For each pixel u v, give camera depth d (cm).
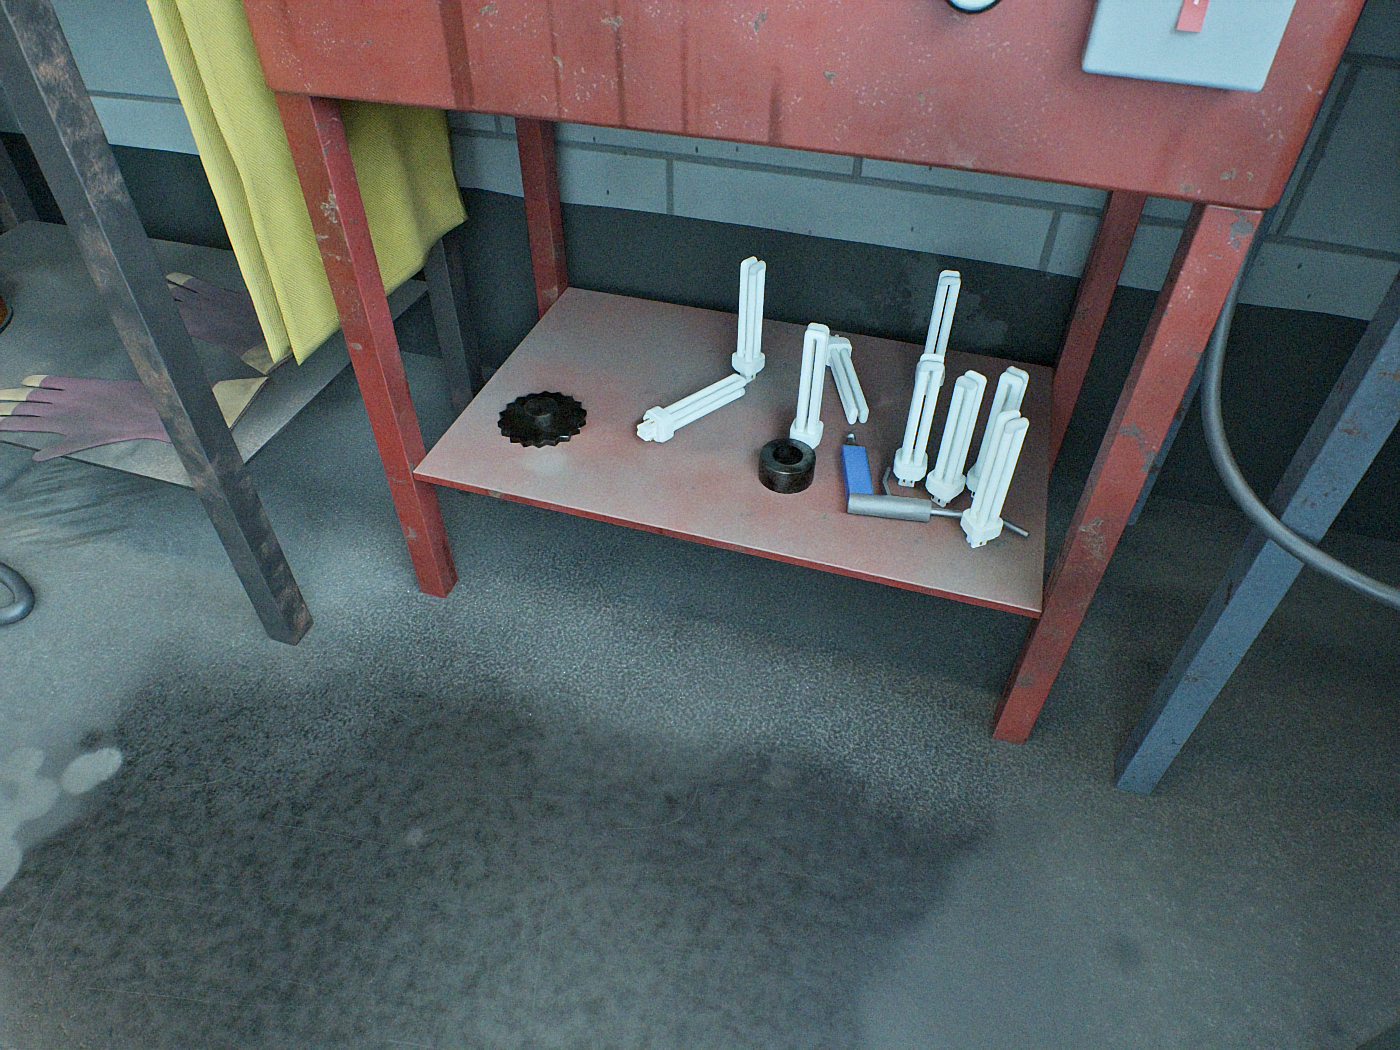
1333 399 63.3
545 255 125.1
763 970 82.2
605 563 120.1
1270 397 115.1
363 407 145.5
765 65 59.9
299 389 110.3
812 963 82.7
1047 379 114.3
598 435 105.7
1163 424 68.9
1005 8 53.4
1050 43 53.8
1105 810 93.8
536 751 99.2
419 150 99.4
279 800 94.6
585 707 103.4
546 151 115.7
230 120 72.3
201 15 67.3
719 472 100.9
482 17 63.5
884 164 111.1
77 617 113.0
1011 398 87.3
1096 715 102.4
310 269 86.7
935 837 91.7
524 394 111.7
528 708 103.3
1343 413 61.4
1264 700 103.7
